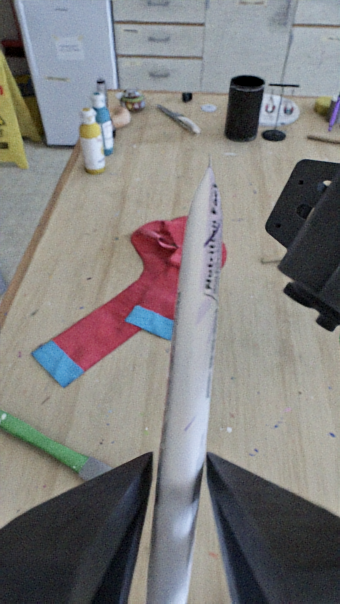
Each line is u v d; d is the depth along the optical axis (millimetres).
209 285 122
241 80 909
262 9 2000
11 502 431
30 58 2210
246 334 578
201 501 432
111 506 87
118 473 110
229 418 494
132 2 2021
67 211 769
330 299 86
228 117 923
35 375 533
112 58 2182
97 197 799
